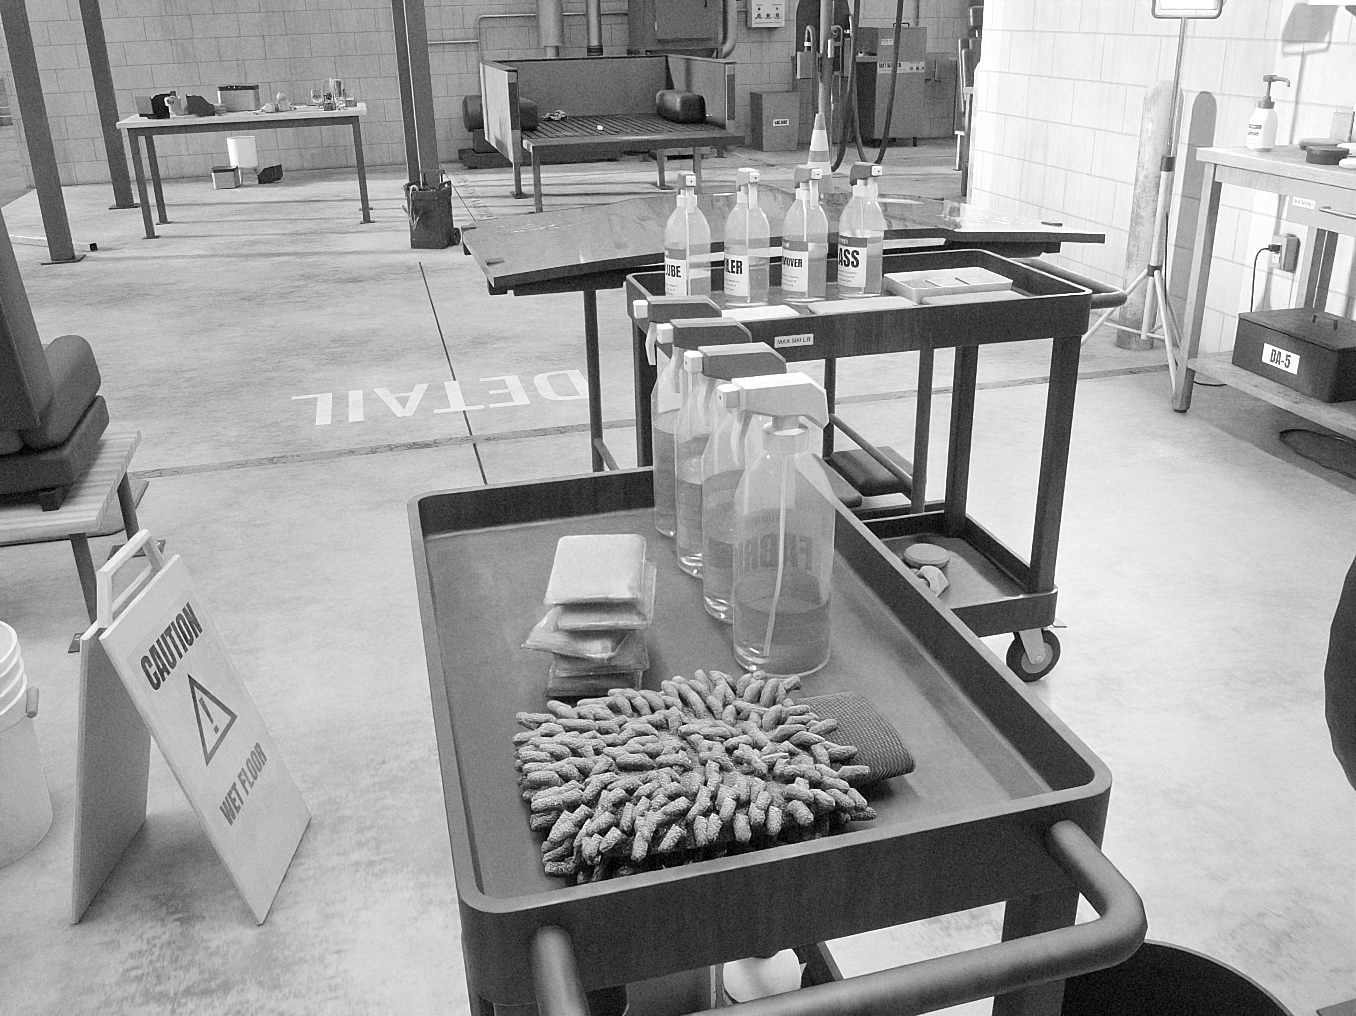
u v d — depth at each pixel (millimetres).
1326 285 4057
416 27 7198
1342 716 1214
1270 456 3707
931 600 1049
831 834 832
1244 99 4327
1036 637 2449
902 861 763
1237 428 3954
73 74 10327
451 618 1140
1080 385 4424
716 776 820
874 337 2052
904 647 1072
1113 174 5166
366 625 2798
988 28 6027
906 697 995
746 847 804
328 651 2687
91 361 2926
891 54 11432
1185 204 4727
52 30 10155
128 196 9194
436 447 3930
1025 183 5876
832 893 758
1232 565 2999
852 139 12303
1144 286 4748
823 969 1478
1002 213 3067
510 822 852
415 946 1828
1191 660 2572
